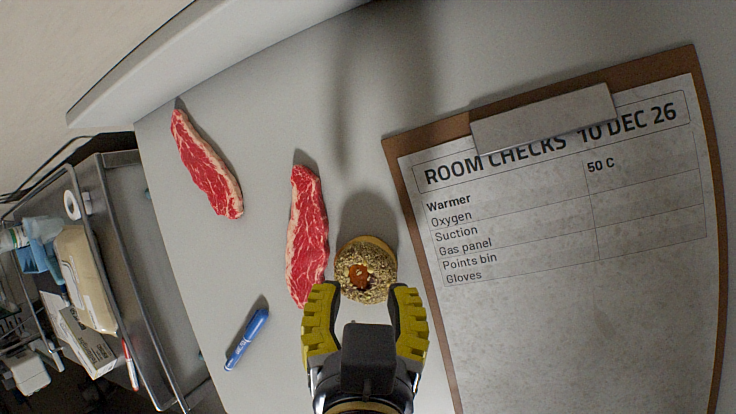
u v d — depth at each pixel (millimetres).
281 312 352
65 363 3027
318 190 285
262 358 389
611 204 180
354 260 257
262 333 376
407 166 245
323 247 294
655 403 183
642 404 189
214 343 430
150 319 485
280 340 365
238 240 356
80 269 461
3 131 300
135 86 278
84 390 2981
